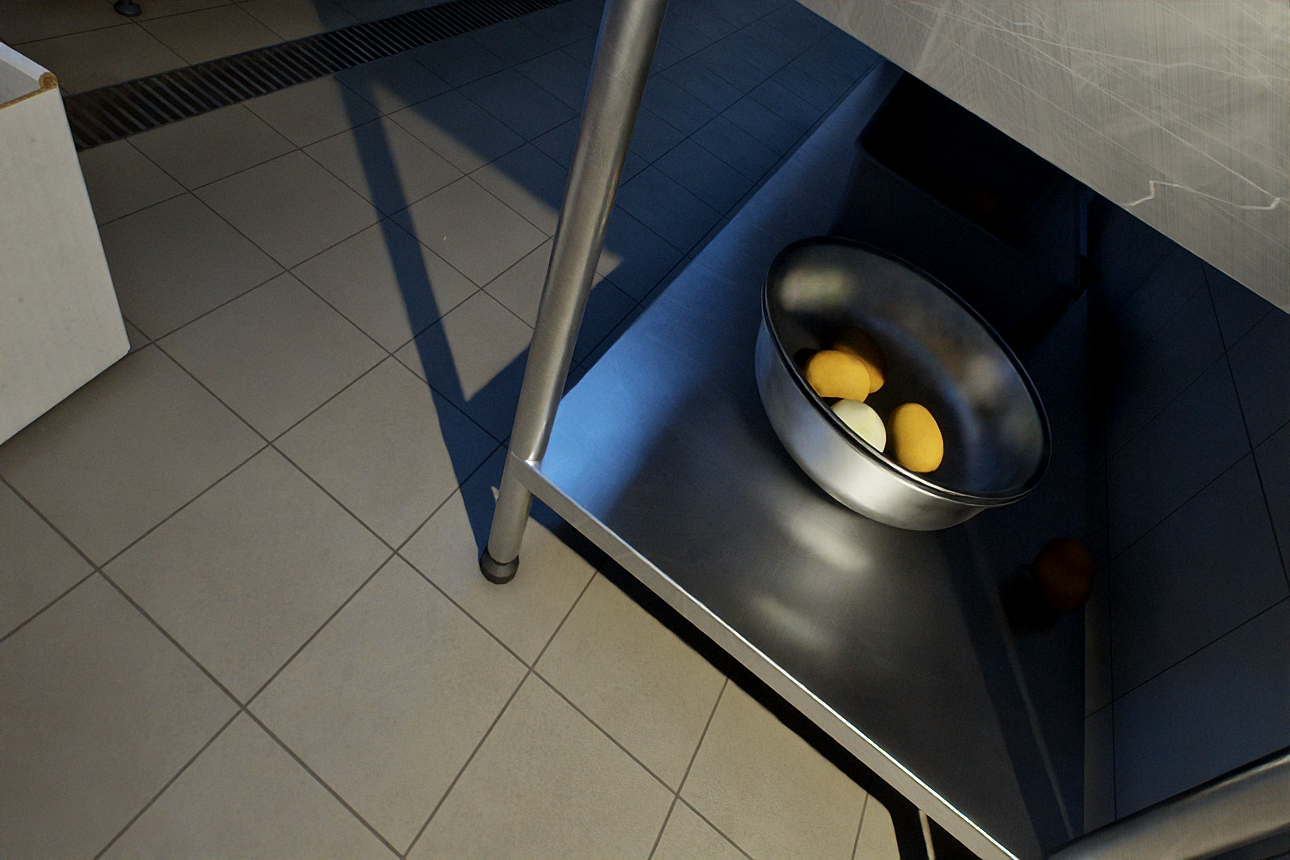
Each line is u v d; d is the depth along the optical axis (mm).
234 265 954
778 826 740
